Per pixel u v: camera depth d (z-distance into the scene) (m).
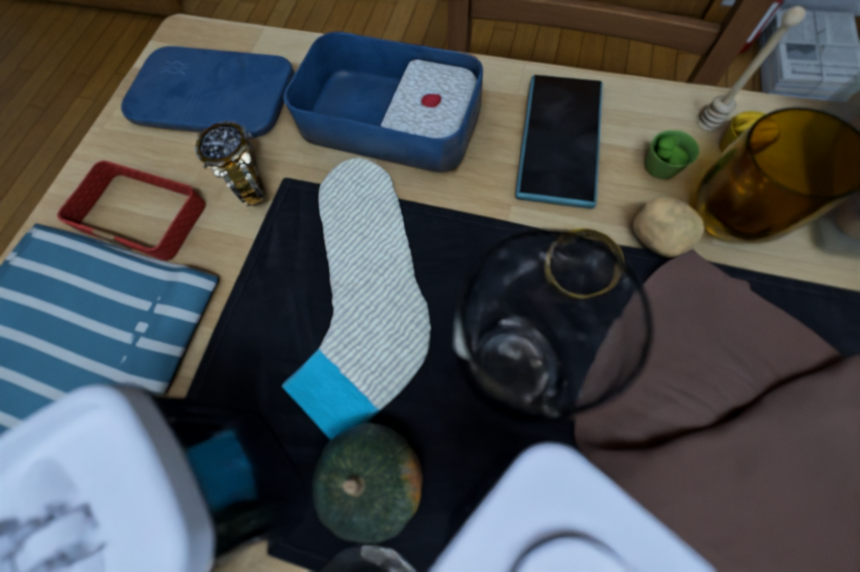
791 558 0.246
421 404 0.315
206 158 0.342
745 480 0.257
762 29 1.243
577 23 0.600
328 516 0.250
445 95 0.375
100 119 0.445
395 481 0.252
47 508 0.173
